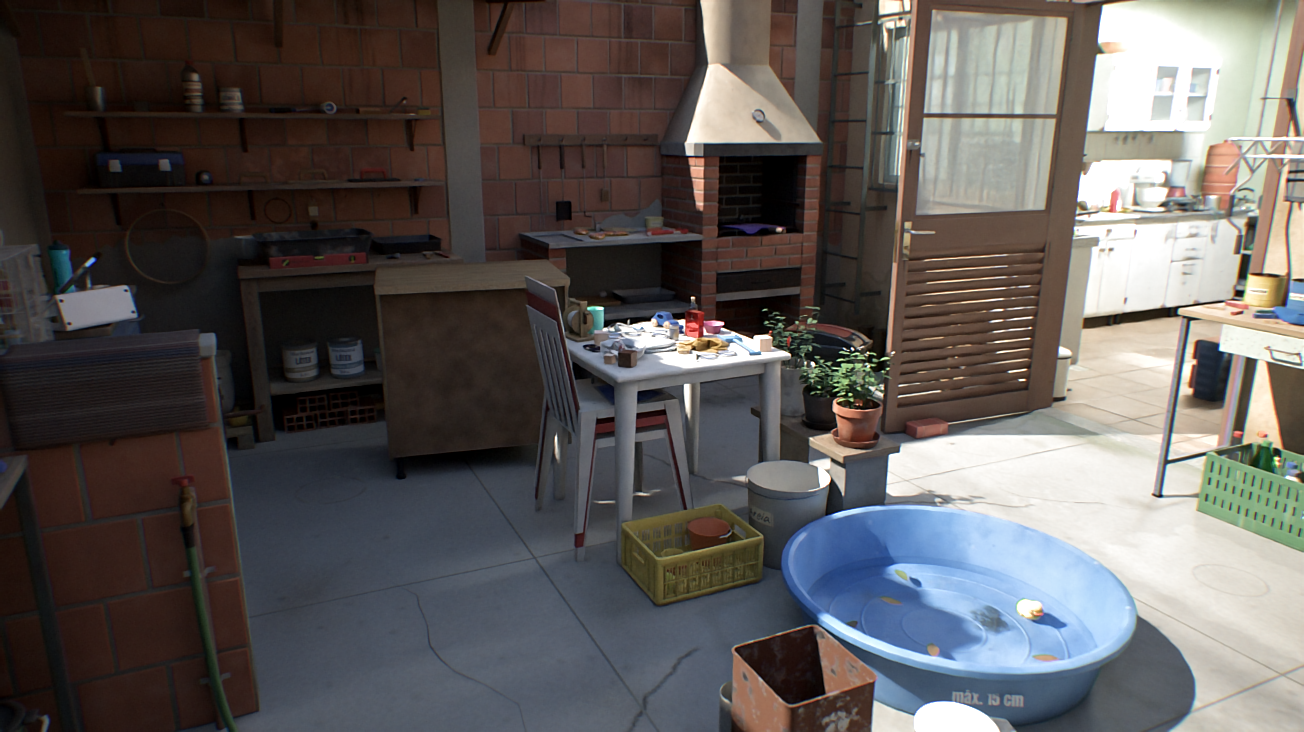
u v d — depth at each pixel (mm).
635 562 2938
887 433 4404
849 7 5625
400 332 3644
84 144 4136
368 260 4268
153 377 1980
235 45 4301
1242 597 2863
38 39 3972
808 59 5672
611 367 2967
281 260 4095
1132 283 6768
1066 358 4863
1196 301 7156
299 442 4273
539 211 5151
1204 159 7553
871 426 3023
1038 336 4602
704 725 2243
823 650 2061
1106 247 6534
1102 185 7086
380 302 3591
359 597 2855
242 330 4613
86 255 4243
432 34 4672
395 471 3911
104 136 4151
